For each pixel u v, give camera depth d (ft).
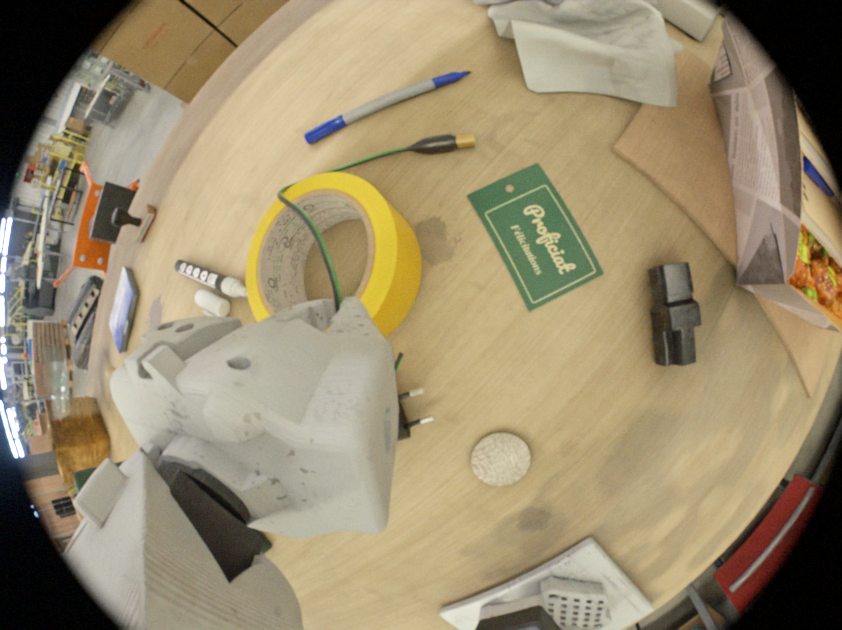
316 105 0.758
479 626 0.384
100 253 2.081
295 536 0.185
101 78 4.158
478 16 0.638
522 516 0.577
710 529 0.426
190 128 0.974
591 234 0.566
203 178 0.887
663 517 0.481
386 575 0.651
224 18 2.518
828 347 0.305
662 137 0.499
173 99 6.366
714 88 0.401
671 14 0.399
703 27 0.338
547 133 0.591
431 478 0.632
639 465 0.515
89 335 3.976
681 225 0.506
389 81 0.699
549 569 0.516
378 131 0.697
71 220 11.358
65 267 10.692
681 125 0.479
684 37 0.443
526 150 0.603
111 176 7.794
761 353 0.428
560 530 0.551
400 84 0.689
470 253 0.629
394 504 0.652
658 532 0.479
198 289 0.849
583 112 0.567
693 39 0.430
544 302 0.586
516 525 0.578
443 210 0.647
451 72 0.621
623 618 0.433
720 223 0.461
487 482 0.586
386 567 0.652
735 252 0.448
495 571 0.581
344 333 0.284
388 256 0.503
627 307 0.543
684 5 0.317
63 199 9.515
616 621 0.437
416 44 0.685
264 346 0.173
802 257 0.248
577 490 0.550
